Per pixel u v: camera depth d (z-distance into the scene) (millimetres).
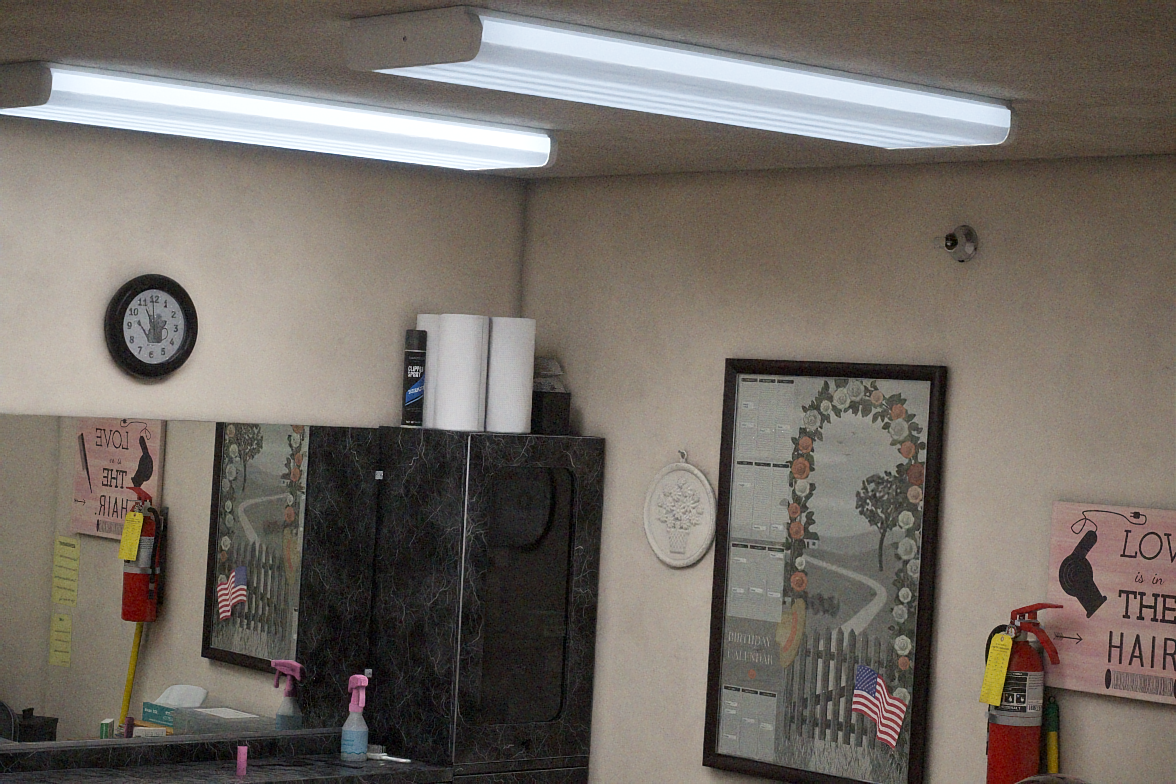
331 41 4261
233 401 6279
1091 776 5449
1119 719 5403
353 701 6339
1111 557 5408
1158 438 5359
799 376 6086
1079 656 5456
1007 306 5664
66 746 5991
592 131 5515
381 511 6543
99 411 6037
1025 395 5618
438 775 6267
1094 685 5424
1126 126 4891
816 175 6096
